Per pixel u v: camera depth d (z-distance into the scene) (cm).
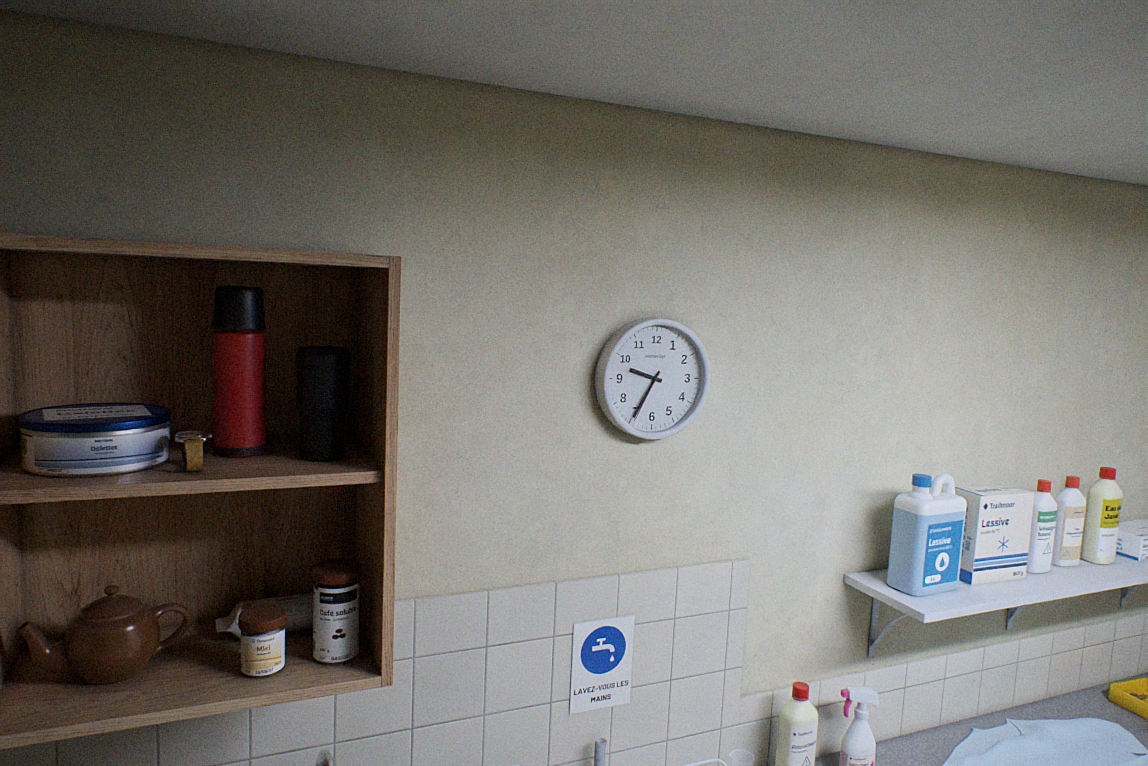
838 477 195.6
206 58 128.5
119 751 135.7
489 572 160.5
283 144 134.8
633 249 164.5
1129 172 209.4
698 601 182.0
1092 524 217.3
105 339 125.0
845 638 203.6
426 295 148.1
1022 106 145.7
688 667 183.3
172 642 121.9
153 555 131.7
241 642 118.4
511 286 154.7
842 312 189.5
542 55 127.7
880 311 194.4
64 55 120.7
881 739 212.8
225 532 135.9
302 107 135.3
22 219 121.2
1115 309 231.3
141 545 130.8
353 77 138.0
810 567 195.6
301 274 135.6
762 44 116.8
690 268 170.7
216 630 133.2
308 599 134.1
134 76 124.8
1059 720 226.8
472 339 152.8
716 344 175.9
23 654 122.0
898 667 212.0
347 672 121.2
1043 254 215.7
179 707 109.4
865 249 189.9
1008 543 199.3
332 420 121.2
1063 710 233.3
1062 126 160.2
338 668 122.3
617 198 161.6
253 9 111.9
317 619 122.7
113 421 108.2
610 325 164.6
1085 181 218.9
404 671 155.0
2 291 114.0
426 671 156.9
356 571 123.2
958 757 203.5
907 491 206.0
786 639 195.4
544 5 104.8
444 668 158.4
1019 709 232.7
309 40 125.5
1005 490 200.8
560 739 171.6
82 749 133.3
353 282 139.3
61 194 122.8
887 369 197.7
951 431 209.8
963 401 210.2
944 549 188.2
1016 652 231.6
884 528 204.3
